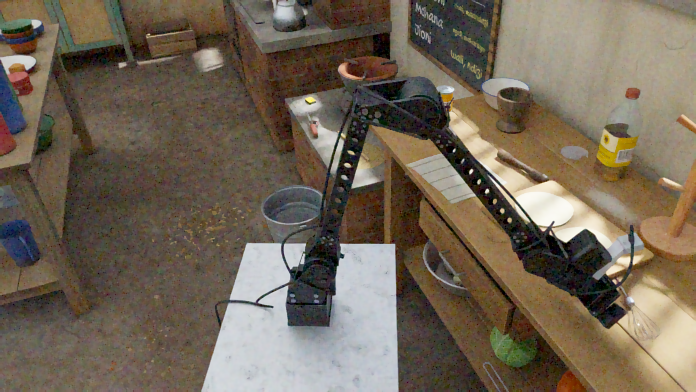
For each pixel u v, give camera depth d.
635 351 1.099
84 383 2.072
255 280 1.269
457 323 1.986
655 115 1.538
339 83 3.245
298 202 2.653
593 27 1.679
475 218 1.462
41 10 4.146
